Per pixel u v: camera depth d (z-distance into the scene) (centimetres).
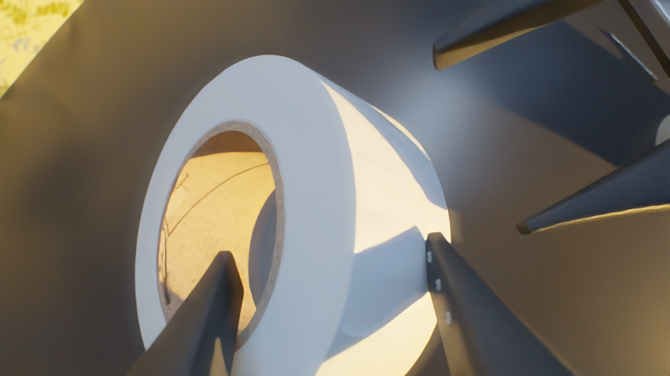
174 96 36.4
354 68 36.0
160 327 12.5
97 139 35.9
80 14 40.5
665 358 27.9
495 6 10.8
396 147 10.2
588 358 28.6
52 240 33.7
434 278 8.9
